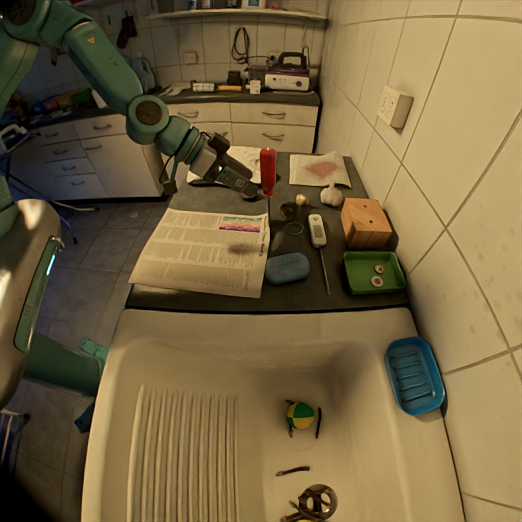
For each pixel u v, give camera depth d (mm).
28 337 204
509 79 184
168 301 353
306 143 1540
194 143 326
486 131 234
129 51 1111
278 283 399
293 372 516
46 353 404
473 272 267
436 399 284
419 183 397
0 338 151
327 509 312
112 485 154
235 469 313
